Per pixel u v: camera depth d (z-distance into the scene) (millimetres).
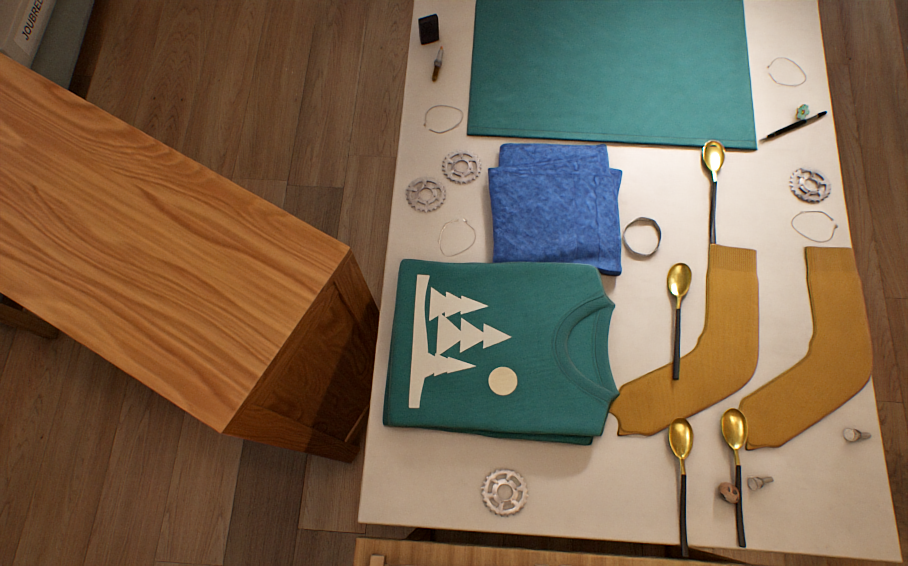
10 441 1637
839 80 1962
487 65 1075
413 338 886
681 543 824
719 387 890
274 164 1893
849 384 889
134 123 1947
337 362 1056
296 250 799
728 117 1035
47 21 1818
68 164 844
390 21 2062
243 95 1975
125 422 1648
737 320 922
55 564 1539
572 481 856
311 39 2042
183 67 2013
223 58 2022
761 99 1050
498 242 942
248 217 815
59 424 1649
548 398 858
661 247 966
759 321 926
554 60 1076
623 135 1026
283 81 1991
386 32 2047
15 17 1705
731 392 888
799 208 984
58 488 1596
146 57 2027
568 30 1096
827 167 1007
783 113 1041
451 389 863
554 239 934
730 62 1070
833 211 982
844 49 1999
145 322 771
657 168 1011
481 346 885
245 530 1557
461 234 978
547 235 940
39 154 850
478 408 851
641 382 893
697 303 936
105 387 1679
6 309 1530
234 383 745
